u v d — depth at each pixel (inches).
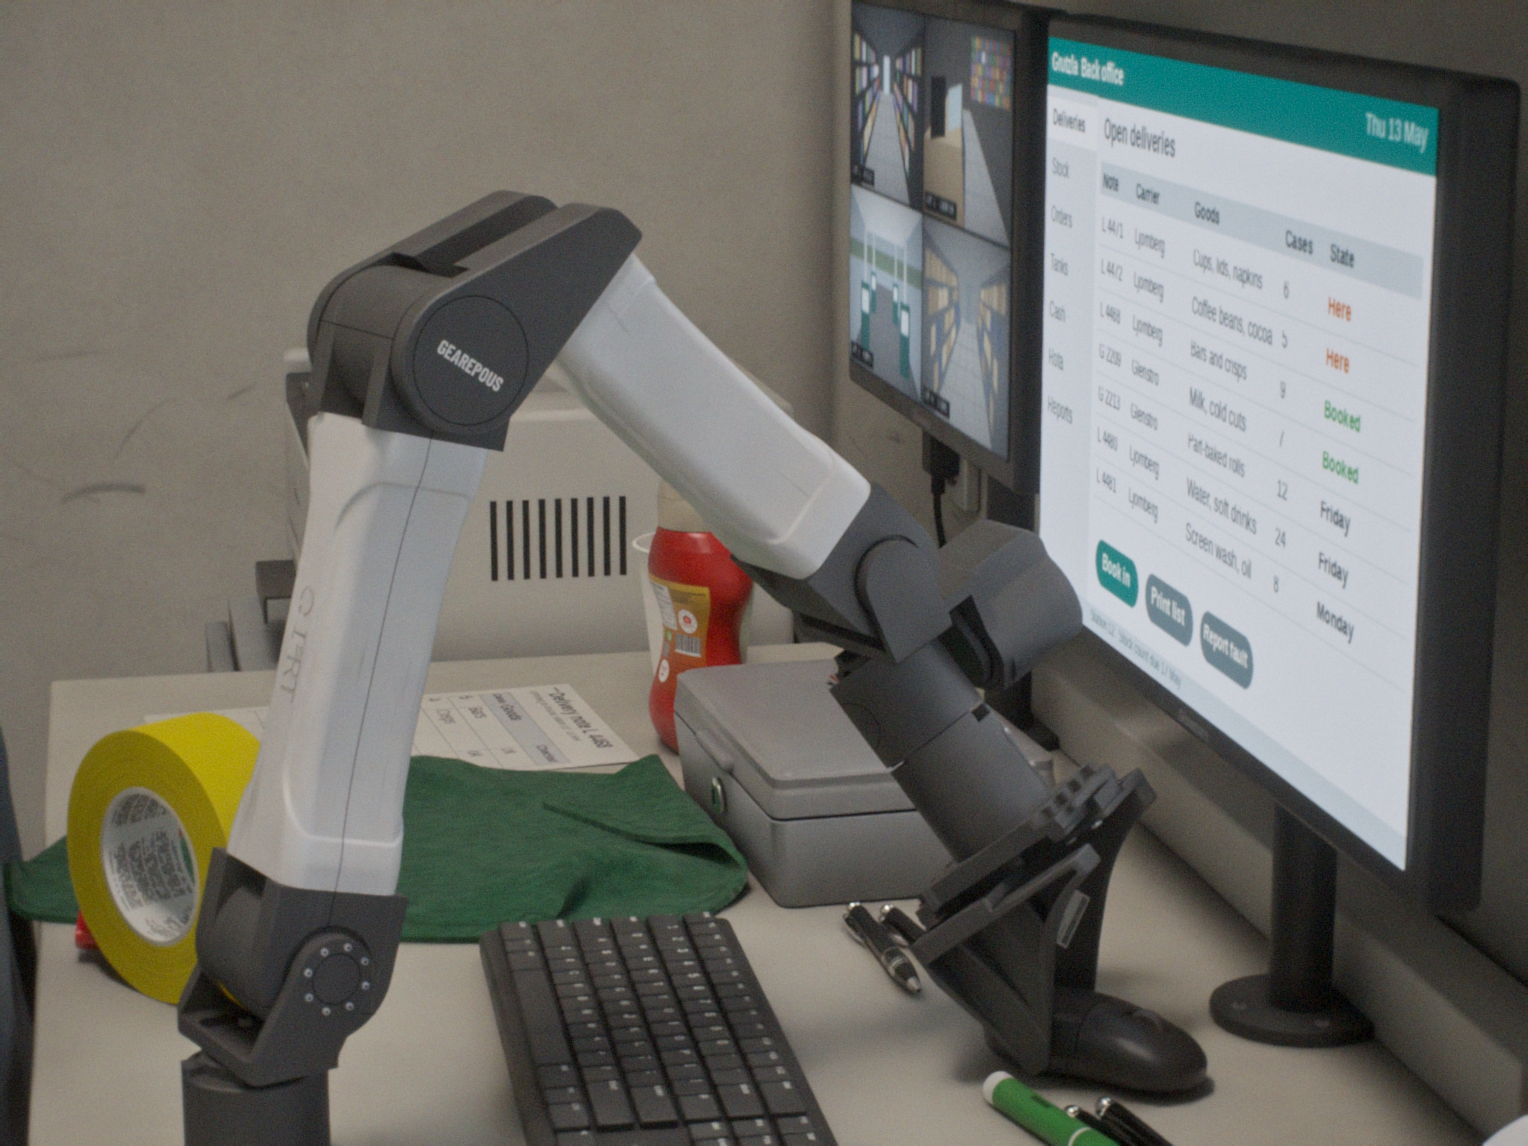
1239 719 59.20
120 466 112.57
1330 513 54.28
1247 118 57.35
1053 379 69.96
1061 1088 60.03
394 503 52.30
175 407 112.51
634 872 70.93
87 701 87.68
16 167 109.67
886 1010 64.10
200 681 89.79
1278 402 56.47
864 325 87.33
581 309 52.79
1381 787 52.61
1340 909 64.11
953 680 59.55
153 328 111.77
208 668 105.62
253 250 111.89
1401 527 51.29
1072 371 68.54
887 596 57.69
